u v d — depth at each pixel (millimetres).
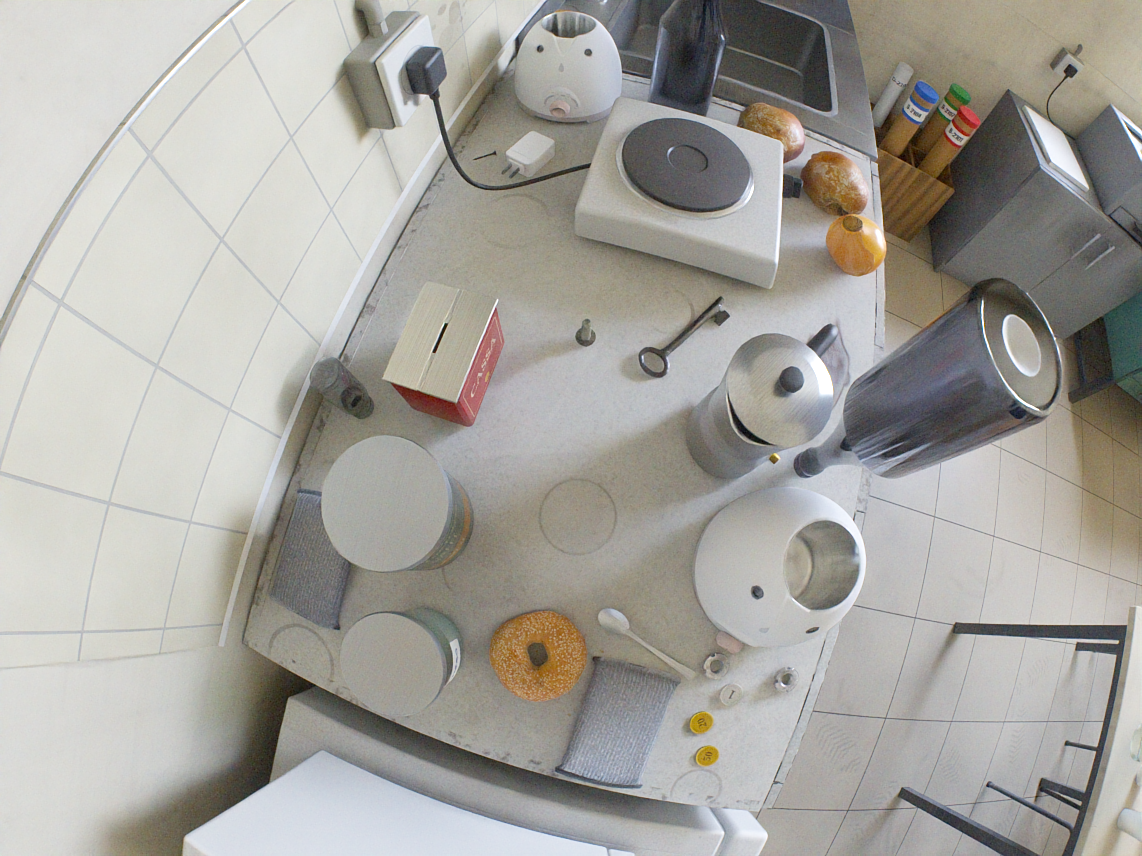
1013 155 1046
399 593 478
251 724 490
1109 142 806
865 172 632
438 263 579
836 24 773
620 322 557
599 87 587
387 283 570
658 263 578
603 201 524
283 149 324
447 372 443
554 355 547
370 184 470
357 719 493
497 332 501
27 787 152
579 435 522
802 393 364
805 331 555
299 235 391
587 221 538
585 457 515
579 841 423
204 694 389
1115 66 682
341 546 364
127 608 270
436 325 455
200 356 317
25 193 135
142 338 253
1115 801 411
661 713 428
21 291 148
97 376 220
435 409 491
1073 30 690
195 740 369
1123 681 497
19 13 88
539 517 499
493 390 536
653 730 422
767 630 374
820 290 571
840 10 799
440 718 441
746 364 374
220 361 342
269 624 463
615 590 479
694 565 471
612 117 564
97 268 198
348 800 356
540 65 560
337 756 448
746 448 399
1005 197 1112
